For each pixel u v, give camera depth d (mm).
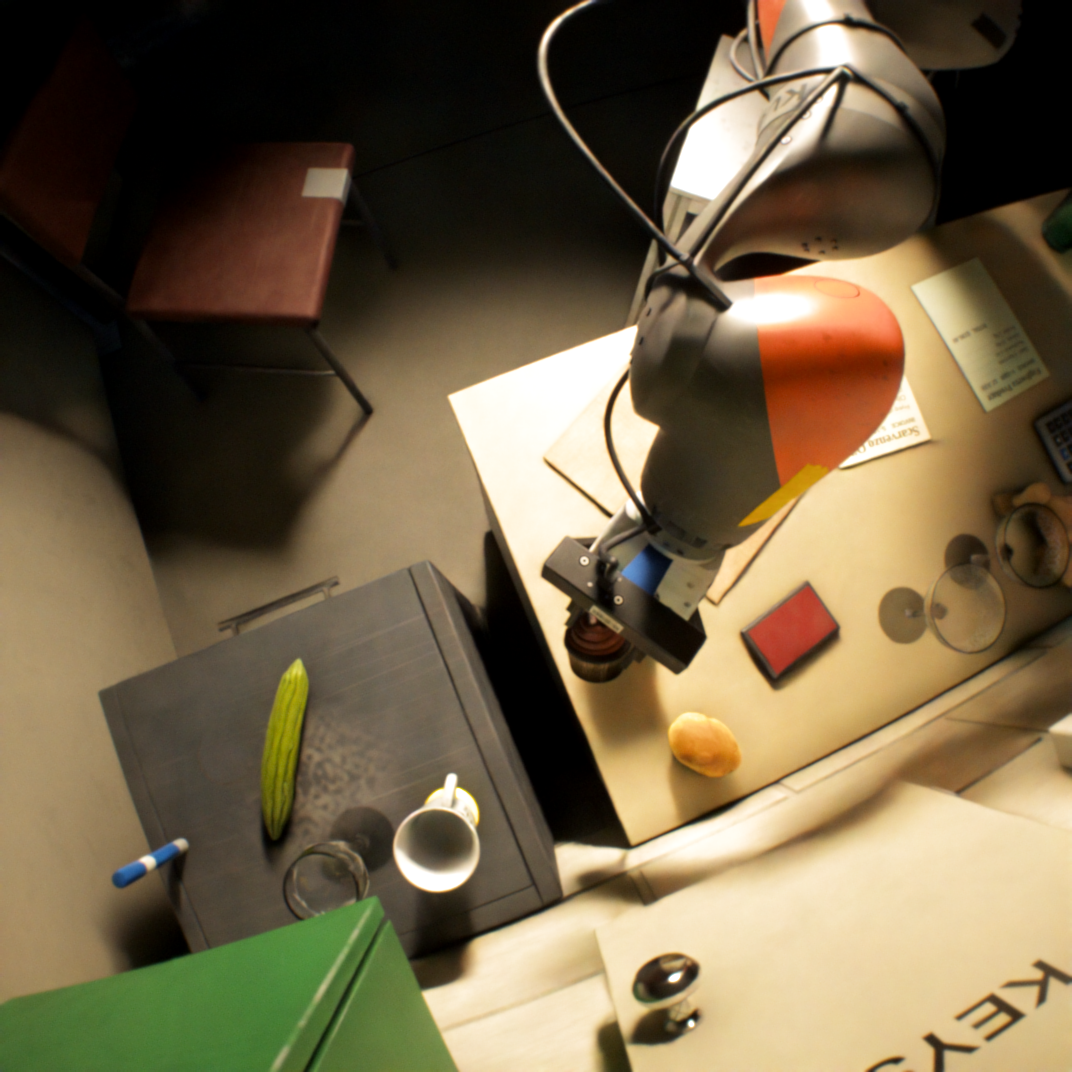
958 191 1771
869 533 838
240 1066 238
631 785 785
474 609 1398
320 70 1831
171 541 1583
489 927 707
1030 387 876
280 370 1440
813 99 382
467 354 1665
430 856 629
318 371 1437
